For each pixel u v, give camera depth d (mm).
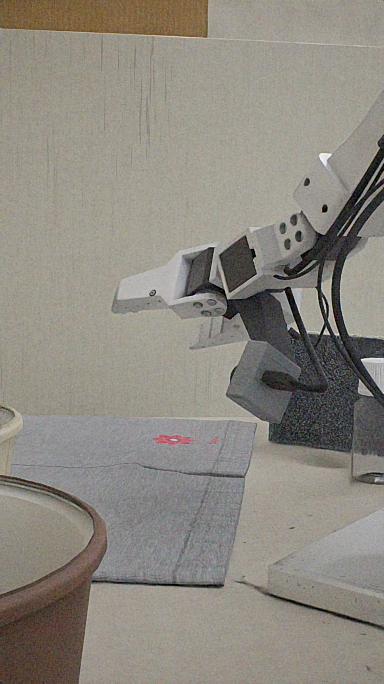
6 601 115
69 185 1108
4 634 117
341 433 698
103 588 408
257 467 643
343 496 571
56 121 1098
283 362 508
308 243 490
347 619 379
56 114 1097
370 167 437
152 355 1143
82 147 1105
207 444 691
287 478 614
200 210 1131
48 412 1134
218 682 321
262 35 2721
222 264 533
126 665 333
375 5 2754
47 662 126
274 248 503
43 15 1230
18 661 120
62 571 126
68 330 1126
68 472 600
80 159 1106
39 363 1126
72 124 1101
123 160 1113
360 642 356
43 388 1130
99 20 1231
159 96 1110
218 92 1118
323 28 2742
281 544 475
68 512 162
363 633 365
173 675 326
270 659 340
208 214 1133
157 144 1116
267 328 513
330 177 466
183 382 1151
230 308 566
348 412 695
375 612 369
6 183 1098
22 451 658
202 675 326
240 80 1120
